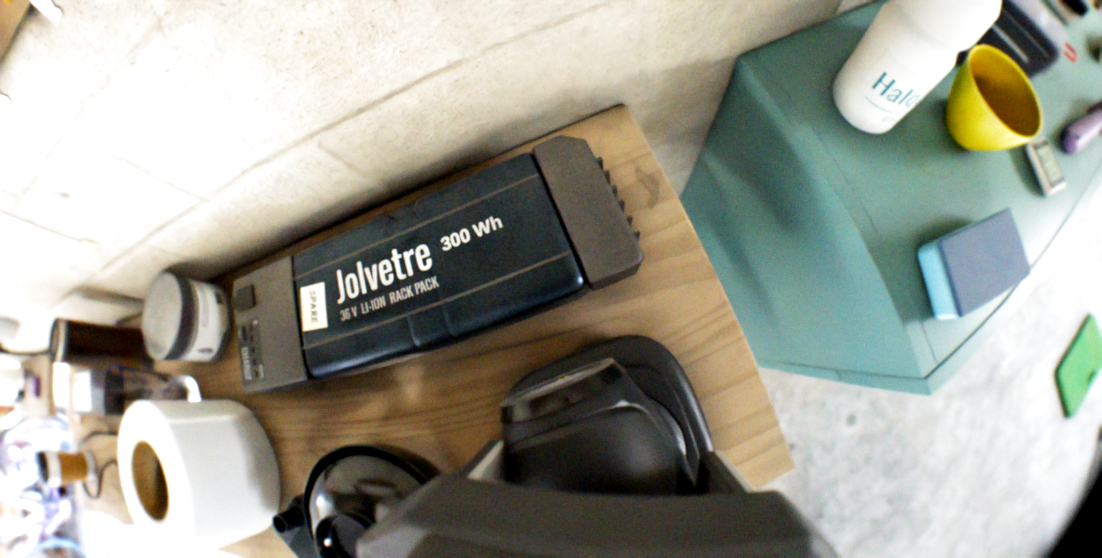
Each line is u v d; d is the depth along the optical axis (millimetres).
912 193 228
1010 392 506
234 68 175
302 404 290
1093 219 500
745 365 224
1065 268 532
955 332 173
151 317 295
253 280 294
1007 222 159
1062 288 516
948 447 546
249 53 172
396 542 61
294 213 319
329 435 272
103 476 293
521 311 235
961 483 467
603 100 326
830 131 272
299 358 252
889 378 215
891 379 212
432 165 328
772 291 422
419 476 186
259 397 302
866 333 242
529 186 264
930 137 238
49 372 374
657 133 420
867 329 240
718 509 61
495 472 119
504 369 268
